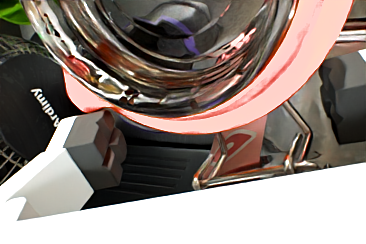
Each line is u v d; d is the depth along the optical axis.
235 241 0.051
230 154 0.117
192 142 0.407
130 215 0.061
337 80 0.087
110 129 0.110
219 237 0.052
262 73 0.079
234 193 0.059
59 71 0.274
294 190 0.055
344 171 0.056
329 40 0.073
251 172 0.092
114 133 0.115
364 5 0.282
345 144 0.094
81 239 0.060
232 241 0.051
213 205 0.057
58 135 0.105
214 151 0.132
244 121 0.093
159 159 0.373
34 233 0.065
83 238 0.060
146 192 0.332
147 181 0.345
